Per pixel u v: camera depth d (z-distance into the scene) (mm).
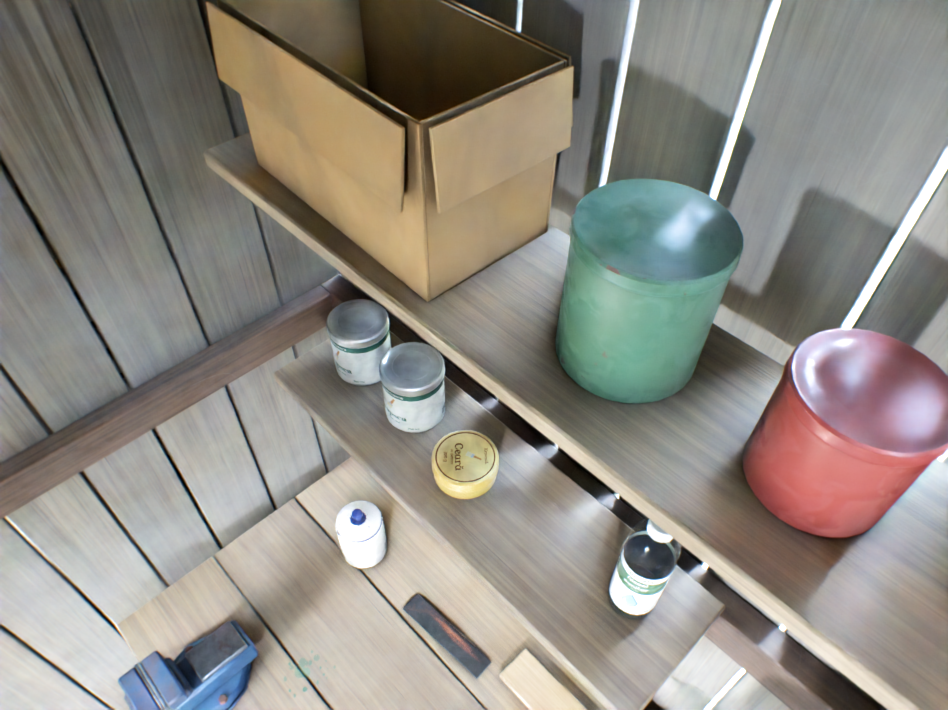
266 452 1639
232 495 1638
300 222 804
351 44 870
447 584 1564
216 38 740
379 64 878
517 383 649
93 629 1551
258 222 1267
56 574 1378
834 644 495
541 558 1007
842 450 473
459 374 1289
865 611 511
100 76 945
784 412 512
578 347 617
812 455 497
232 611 1515
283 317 1380
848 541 548
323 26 830
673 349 582
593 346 600
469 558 1005
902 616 509
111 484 1351
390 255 729
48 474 1181
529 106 629
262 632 1486
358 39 872
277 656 1454
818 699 926
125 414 1226
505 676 1418
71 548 1369
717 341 690
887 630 502
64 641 1505
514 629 1500
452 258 705
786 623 520
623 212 577
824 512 524
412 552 1614
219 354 1312
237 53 719
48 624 1441
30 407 1249
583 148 782
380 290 733
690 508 565
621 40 675
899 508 568
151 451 1377
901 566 535
